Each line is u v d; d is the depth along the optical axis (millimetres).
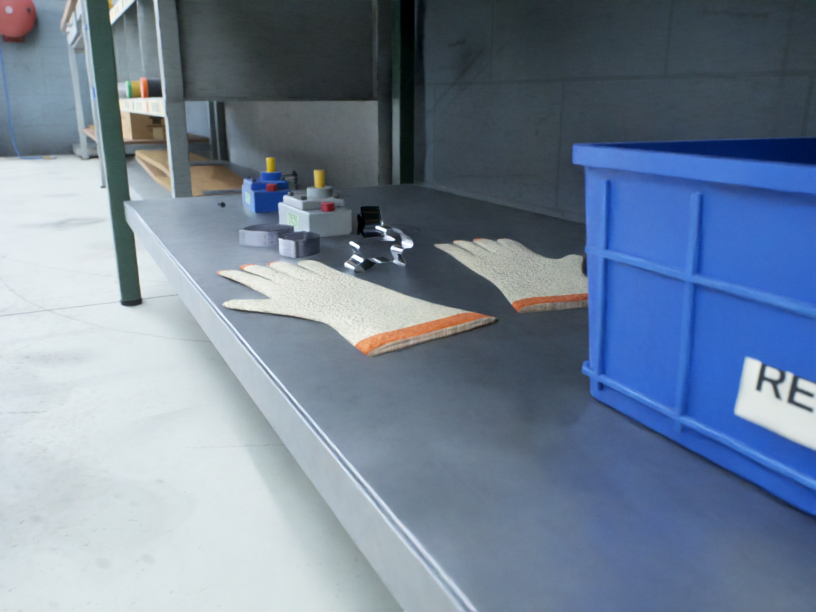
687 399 389
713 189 345
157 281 1618
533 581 290
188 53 1506
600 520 332
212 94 1552
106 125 1316
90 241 2069
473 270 810
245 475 786
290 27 1593
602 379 447
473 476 371
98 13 1260
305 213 997
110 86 1301
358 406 455
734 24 874
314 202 1011
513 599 280
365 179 1942
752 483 363
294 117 2415
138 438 870
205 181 2055
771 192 317
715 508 342
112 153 1334
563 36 1160
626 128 1062
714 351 366
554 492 356
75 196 3023
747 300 341
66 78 5146
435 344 571
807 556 306
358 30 1670
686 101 956
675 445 405
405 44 1556
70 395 995
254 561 639
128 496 743
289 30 1594
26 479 774
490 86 1366
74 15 3434
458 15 1433
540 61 1221
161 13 1445
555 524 329
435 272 808
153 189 2320
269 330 604
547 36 1196
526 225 1111
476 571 296
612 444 406
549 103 1215
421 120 1633
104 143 1323
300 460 455
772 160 517
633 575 294
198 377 1062
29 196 3024
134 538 671
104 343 1207
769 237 323
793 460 335
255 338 584
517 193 1335
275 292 703
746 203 330
